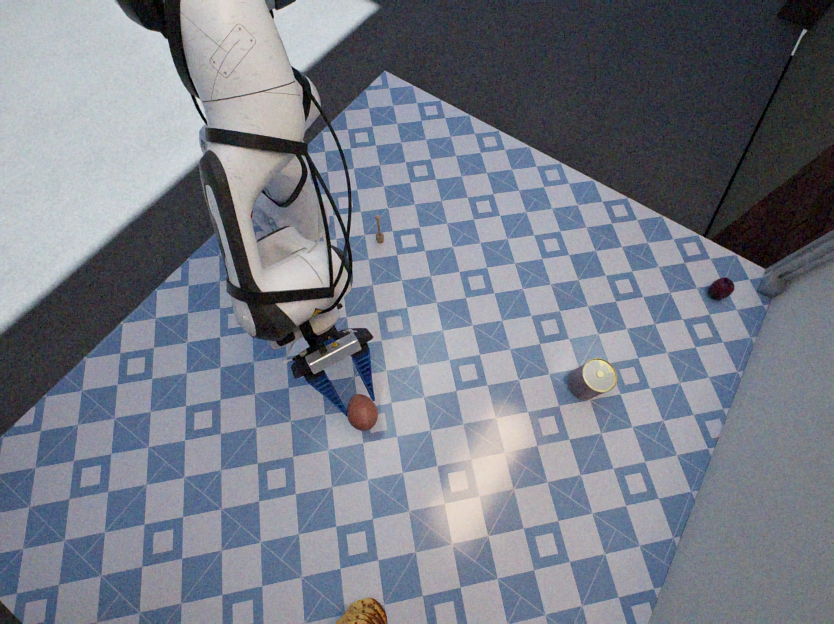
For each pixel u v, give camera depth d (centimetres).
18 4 250.6
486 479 87.3
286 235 63.4
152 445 87.7
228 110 44.1
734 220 182.3
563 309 102.8
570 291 104.7
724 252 110.7
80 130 215.3
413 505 84.9
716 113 234.8
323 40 247.2
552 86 238.8
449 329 99.8
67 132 214.5
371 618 73.6
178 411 90.5
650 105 235.5
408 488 86.1
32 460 85.8
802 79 212.7
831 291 86.6
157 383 92.7
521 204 114.5
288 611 77.4
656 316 102.9
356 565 80.6
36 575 78.3
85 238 191.2
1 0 251.5
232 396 92.1
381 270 105.3
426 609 78.2
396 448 89.0
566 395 94.6
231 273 53.0
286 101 46.0
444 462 88.3
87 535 81.0
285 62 45.5
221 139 45.3
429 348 97.8
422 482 86.6
